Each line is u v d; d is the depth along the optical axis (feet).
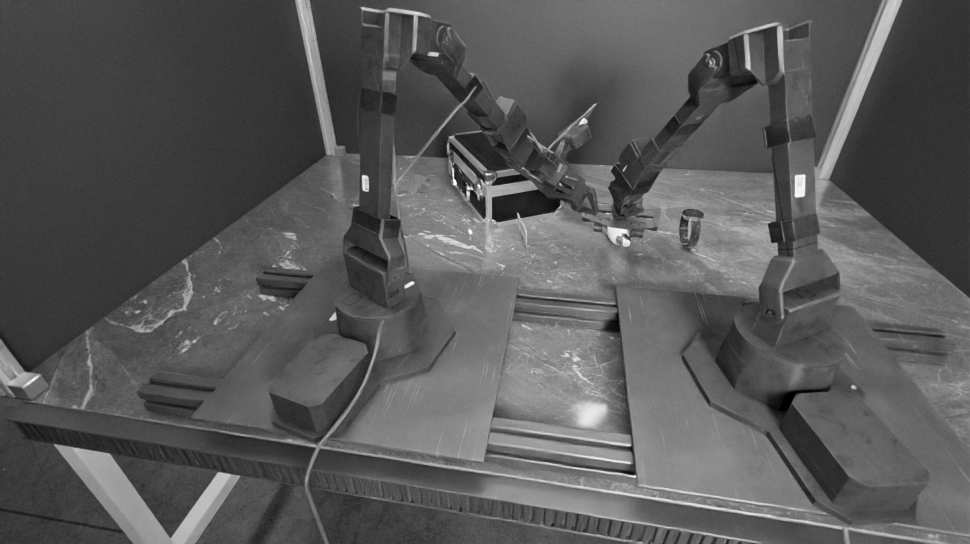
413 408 1.947
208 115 3.404
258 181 4.024
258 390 2.044
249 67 3.795
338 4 4.372
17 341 2.302
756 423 1.823
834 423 1.642
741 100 4.199
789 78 1.650
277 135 4.235
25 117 2.258
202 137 3.365
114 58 2.672
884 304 2.738
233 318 2.717
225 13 3.488
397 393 2.018
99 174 2.641
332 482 1.926
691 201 3.979
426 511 4.196
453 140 4.057
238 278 3.074
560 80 4.381
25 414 2.153
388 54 1.718
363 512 4.197
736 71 1.710
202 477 4.513
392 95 1.808
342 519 4.146
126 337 2.588
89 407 2.170
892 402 1.937
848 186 4.031
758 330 1.884
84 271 2.601
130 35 2.757
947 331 2.529
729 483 1.644
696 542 1.701
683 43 4.043
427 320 2.391
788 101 1.660
